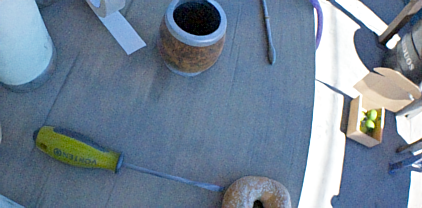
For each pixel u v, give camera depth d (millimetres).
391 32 1332
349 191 1057
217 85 368
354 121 1158
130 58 386
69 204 300
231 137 336
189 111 353
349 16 1567
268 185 287
